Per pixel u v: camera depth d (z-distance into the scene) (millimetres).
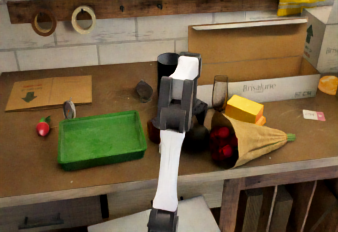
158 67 1411
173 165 965
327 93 1607
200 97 1474
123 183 1177
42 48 1720
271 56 1634
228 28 1544
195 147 1315
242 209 1503
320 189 1723
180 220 1149
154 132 1332
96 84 1657
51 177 1189
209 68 1602
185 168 1228
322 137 1368
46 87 1595
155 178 1192
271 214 1543
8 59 1718
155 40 1799
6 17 1619
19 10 1593
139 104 1532
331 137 1369
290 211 1730
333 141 1350
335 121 1450
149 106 1521
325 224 1768
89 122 1382
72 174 1200
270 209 1528
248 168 1240
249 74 1659
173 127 969
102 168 1224
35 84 1618
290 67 1682
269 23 1541
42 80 1644
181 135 957
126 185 1183
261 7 1782
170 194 970
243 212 1494
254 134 1193
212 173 1222
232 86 1477
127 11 1678
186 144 1328
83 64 1795
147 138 1353
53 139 1343
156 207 977
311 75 1525
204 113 1298
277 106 1530
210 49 1565
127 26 1737
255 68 1649
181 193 1273
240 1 1748
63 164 1186
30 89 1585
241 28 1555
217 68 1610
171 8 1707
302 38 1628
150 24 1750
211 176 1228
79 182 1172
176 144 959
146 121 1437
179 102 1275
